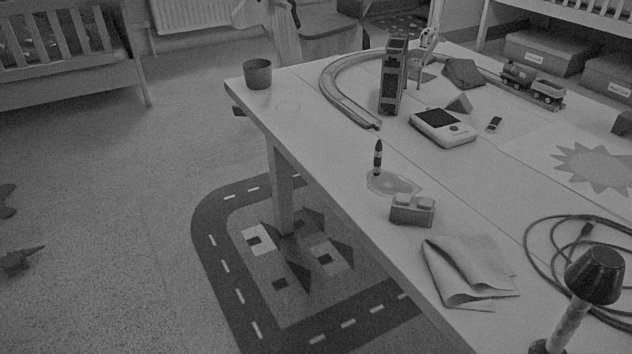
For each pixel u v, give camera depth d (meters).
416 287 0.539
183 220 1.388
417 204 0.615
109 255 1.269
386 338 1.030
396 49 0.862
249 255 1.259
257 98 0.993
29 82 1.763
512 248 0.592
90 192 1.522
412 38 2.862
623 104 2.064
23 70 1.710
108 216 1.414
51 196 1.505
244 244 1.296
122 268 1.226
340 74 1.106
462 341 0.482
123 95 2.191
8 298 1.140
